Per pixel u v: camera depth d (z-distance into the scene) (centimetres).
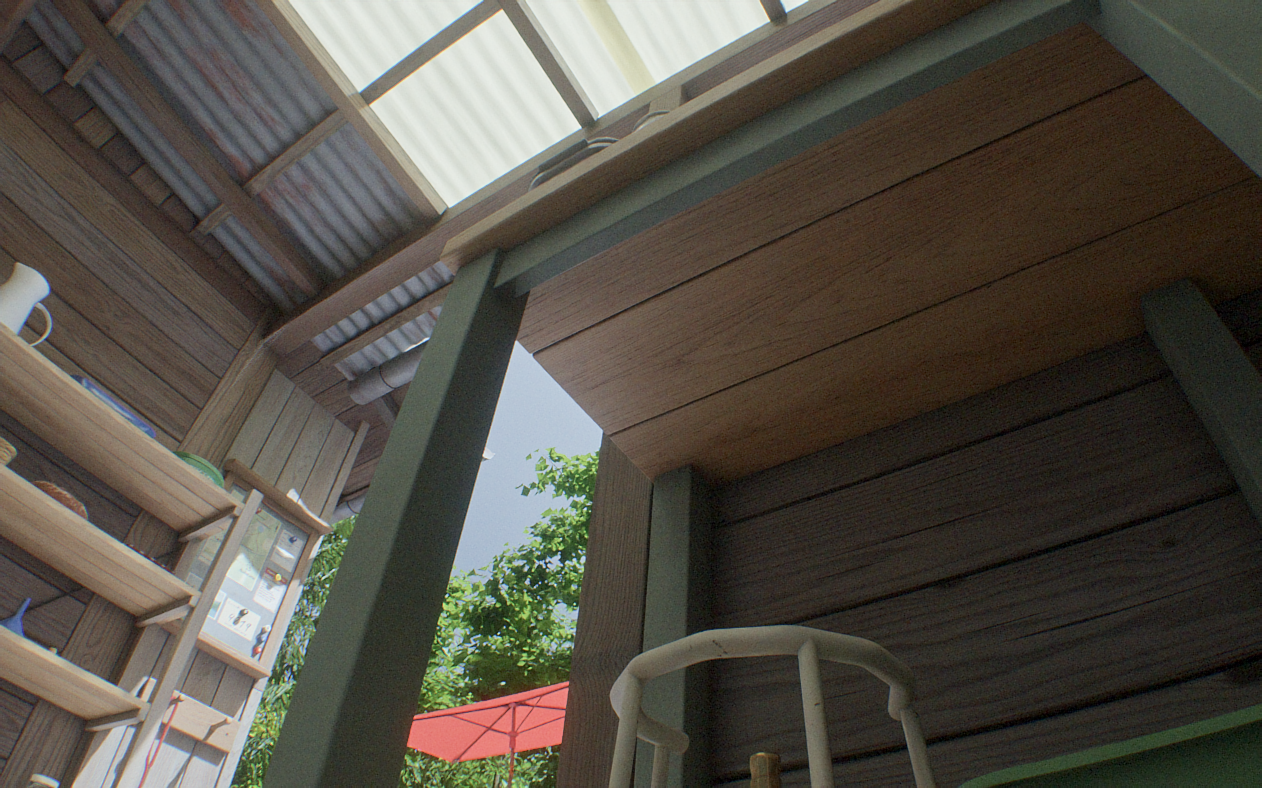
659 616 79.9
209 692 204.2
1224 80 34.6
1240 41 34.7
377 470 54.4
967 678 64.4
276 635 229.6
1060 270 71.4
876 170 64.8
